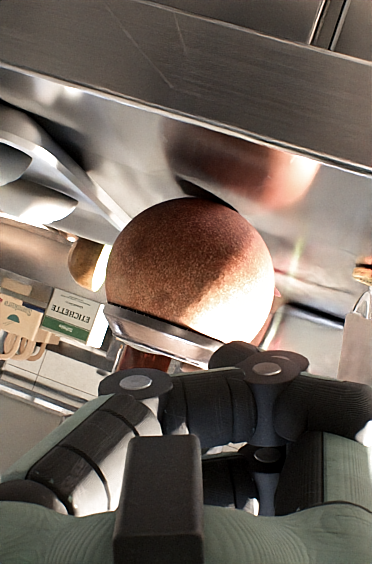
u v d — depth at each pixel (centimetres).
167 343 34.0
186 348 34.0
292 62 25.1
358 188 26.2
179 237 33.8
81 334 99.9
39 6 26.5
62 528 14.3
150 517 11.4
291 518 14.9
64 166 35.2
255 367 22.4
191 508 11.6
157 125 27.1
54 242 96.4
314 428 20.8
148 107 25.6
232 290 33.7
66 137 34.3
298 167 26.2
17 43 26.5
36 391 369.4
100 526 13.9
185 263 33.3
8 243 97.1
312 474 18.8
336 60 24.9
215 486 22.2
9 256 96.8
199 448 13.6
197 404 21.2
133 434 19.5
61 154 34.9
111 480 18.1
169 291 33.4
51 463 17.3
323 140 24.6
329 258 41.4
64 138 34.7
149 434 20.0
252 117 25.0
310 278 51.3
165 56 25.7
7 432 90.6
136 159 33.8
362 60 24.9
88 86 25.9
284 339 70.0
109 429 19.0
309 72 25.0
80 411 20.2
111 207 44.5
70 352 396.5
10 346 377.4
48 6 26.5
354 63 24.9
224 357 27.7
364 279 40.6
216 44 25.5
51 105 29.6
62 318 100.4
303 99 24.9
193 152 29.1
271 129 24.9
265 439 21.9
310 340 69.7
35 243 96.6
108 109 27.3
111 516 14.1
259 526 14.0
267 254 36.2
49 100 28.9
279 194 31.0
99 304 100.3
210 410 21.2
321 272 47.1
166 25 25.9
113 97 25.9
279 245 42.8
